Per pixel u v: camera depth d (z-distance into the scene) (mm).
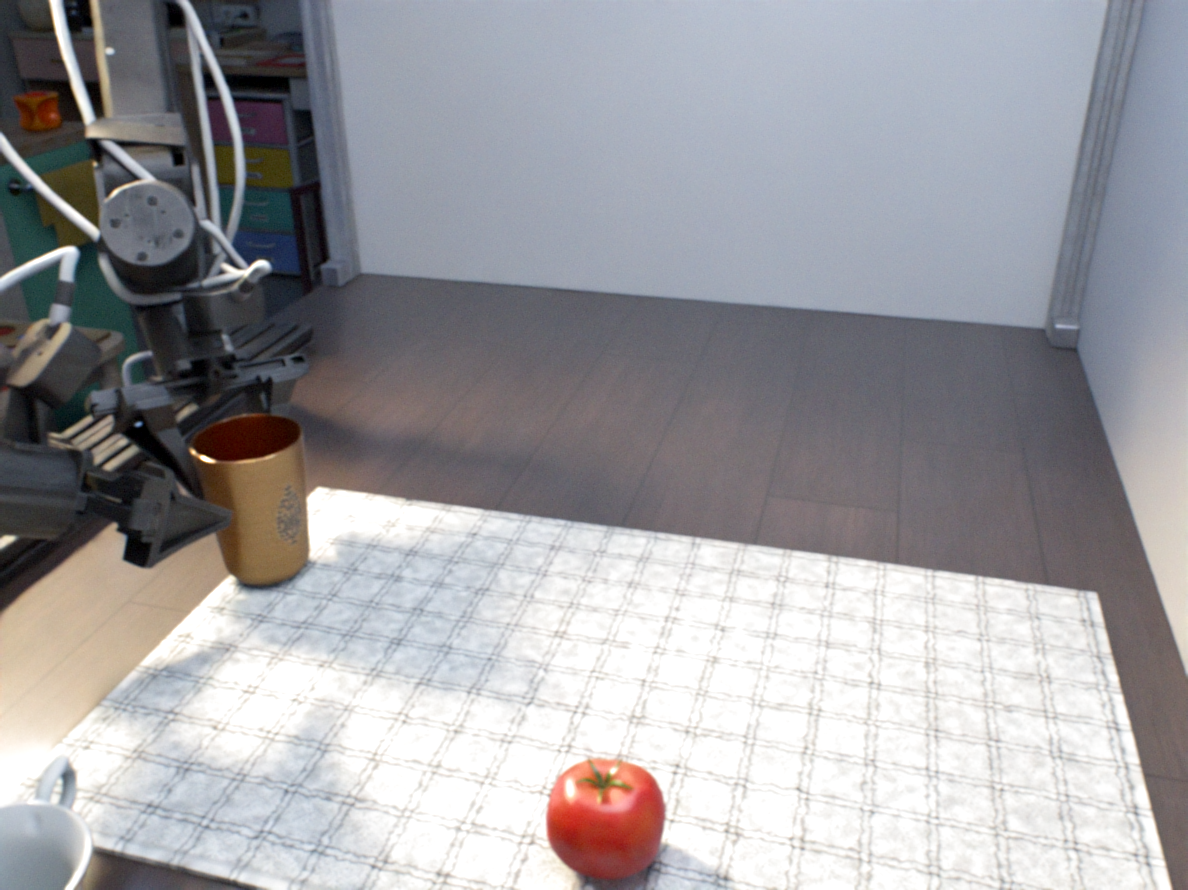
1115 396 1015
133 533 641
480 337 1275
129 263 748
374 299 1396
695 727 674
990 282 1276
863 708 688
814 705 691
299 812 614
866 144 1244
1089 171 1168
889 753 652
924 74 1195
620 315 1336
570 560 842
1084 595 795
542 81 1310
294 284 3969
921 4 1166
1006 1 1143
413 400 1119
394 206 1435
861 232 1290
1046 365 1186
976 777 634
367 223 1457
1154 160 970
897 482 956
